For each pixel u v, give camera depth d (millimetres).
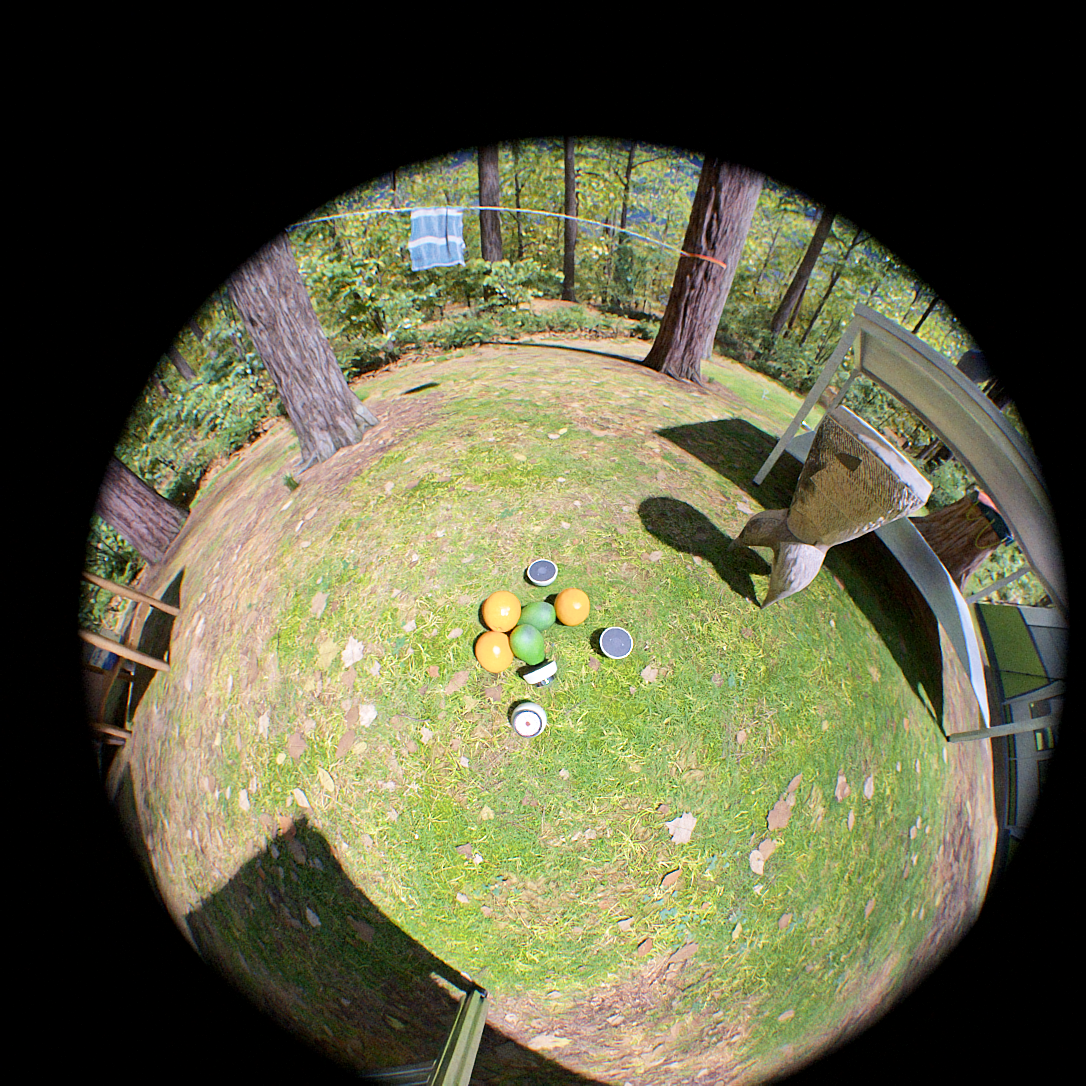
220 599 497
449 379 1383
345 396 741
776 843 359
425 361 1907
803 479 357
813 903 274
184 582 510
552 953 265
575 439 880
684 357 1547
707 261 652
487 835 367
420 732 431
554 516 674
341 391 698
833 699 501
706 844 369
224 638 439
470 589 566
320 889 243
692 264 719
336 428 805
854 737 456
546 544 631
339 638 493
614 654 490
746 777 427
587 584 588
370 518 660
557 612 494
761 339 4126
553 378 1322
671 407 1203
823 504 325
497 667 449
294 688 427
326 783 354
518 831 375
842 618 623
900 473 165
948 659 622
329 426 775
